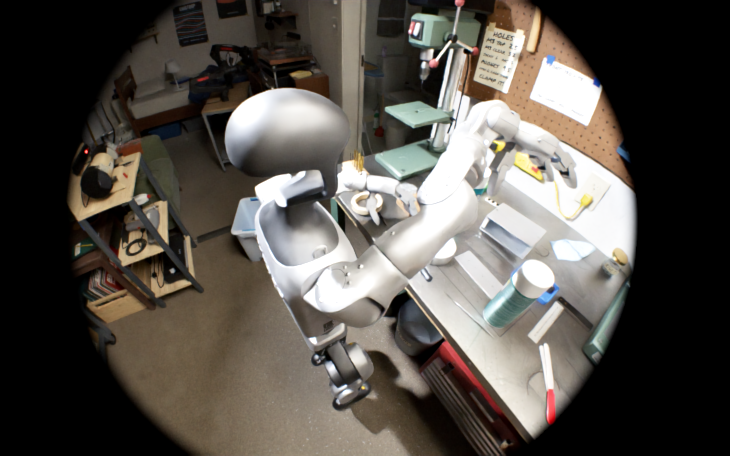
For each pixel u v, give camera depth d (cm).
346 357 62.0
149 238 115.0
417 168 92.4
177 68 261.4
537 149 37.1
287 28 231.3
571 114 63.0
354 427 104.0
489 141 37.2
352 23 150.9
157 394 107.5
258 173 24.5
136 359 118.6
